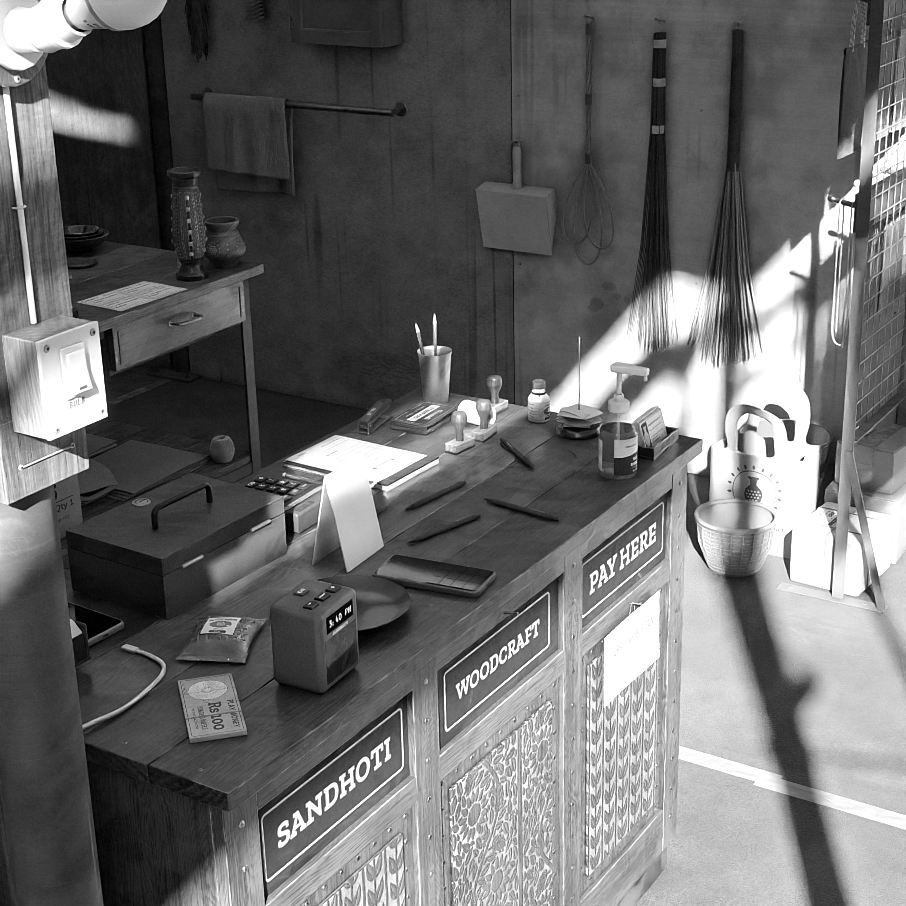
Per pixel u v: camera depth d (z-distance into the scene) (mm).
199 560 2204
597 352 4958
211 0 5320
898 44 3978
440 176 5060
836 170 4379
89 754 1887
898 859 3078
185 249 4010
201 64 5426
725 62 4450
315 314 5502
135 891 1943
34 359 1403
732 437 4309
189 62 5450
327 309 5468
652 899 2981
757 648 3872
